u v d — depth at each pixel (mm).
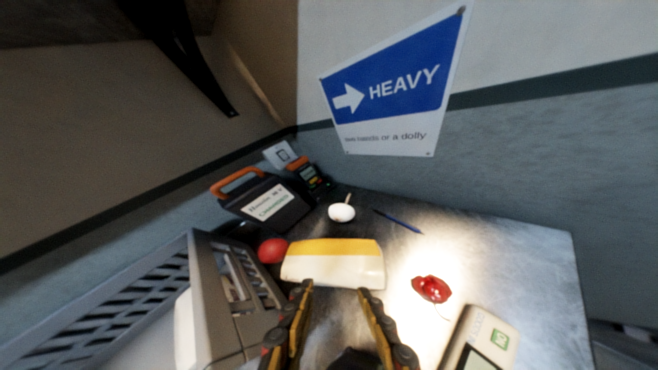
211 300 155
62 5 136
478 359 140
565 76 117
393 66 169
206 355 109
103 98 205
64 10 141
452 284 204
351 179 472
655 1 83
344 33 170
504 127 163
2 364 185
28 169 185
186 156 287
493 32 118
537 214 229
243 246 354
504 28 114
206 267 199
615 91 111
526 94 136
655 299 243
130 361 246
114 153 227
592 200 176
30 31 147
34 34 151
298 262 242
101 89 201
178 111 259
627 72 103
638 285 238
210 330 126
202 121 286
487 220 259
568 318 154
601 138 134
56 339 211
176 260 283
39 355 205
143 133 240
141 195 263
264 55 254
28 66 166
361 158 351
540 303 167
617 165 142
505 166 196
